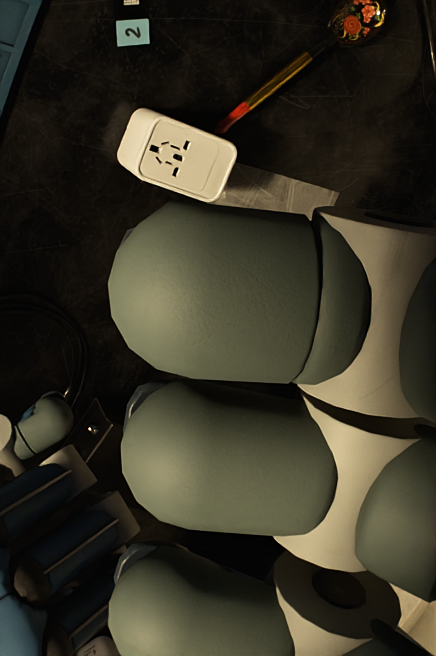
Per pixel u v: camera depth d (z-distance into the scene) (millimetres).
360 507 96
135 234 79
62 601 332
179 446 91
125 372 598
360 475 94
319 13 520
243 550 724
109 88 479
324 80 551
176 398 96
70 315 550
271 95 537
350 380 82
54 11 435
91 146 494
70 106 473
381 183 625
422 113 609
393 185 632
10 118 458
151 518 692
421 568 88
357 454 94
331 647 96
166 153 470
